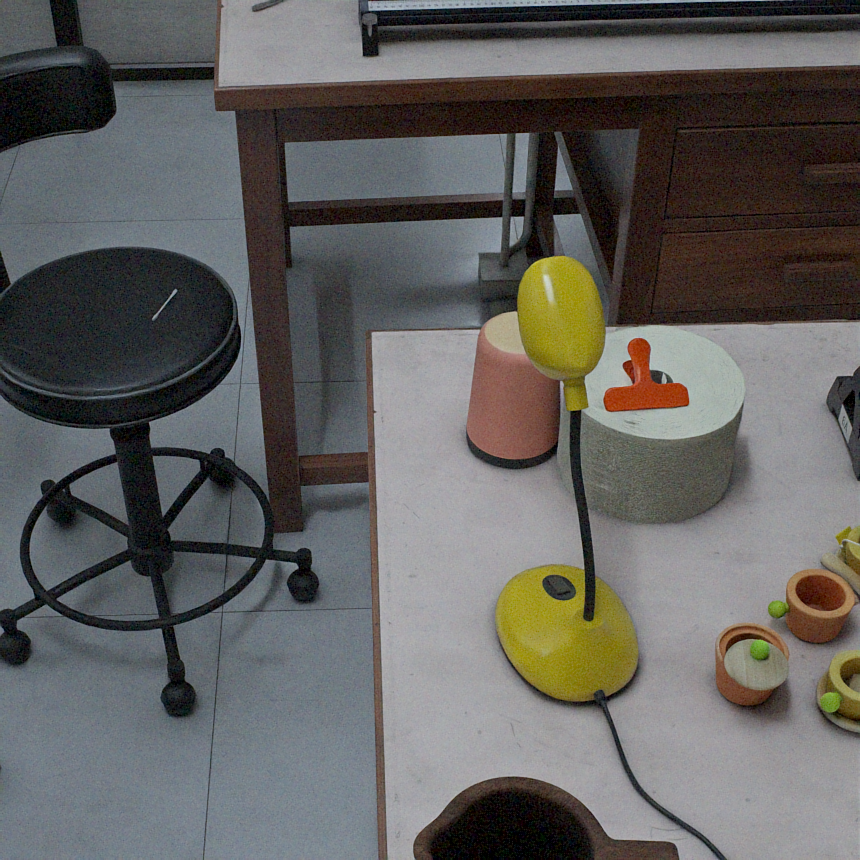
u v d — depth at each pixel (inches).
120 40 145.63
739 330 58.99
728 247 85.71
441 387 55.98
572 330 39.78
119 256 83.50
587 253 124.35
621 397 48.86
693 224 84.35
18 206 129.30
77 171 133.97
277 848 79.47
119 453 85.36
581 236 126.37
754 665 42.61
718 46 78.75
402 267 122.45
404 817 41.17
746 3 78.21
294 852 79.29
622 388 48.96
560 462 51.96
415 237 125.97
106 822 80.59
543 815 34.49
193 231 126.38
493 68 76.40
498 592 47.85
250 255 82.69
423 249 124.55
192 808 81.38
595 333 40.02
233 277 121.10
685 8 78.04
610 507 50.33
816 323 59.42
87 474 102.43
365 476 95.95
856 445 52.14
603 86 76.48
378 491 51.49
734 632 44.48
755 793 41.88
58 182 132.47
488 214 120.99
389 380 56.28
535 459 52.32
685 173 81.91
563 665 43.70
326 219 119.75
